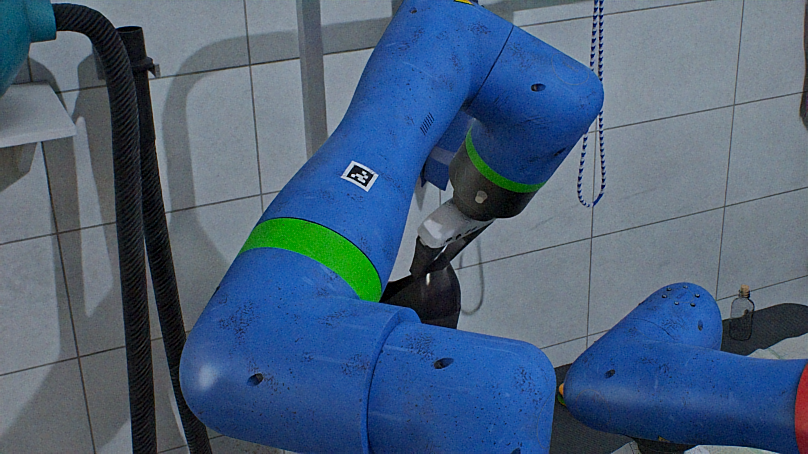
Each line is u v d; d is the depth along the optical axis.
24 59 1.286
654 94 1.896
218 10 1.516
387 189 0.938
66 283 1.561
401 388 0.768
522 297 1.929
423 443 0.767
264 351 0.799
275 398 0.793
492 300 1.903
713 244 2.085
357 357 0.776
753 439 1.042
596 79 1.113
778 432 1.013
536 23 1.743
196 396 0.824
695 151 1.982
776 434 1.016
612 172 1.917
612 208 1.946
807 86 2.045
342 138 0.971
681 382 1.082
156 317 1.640
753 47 1.954
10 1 1.241
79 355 1.609
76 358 1.608
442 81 1.040
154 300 1.629
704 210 2.043
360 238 0.891
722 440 1.071
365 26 1.619
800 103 2.052
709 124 1.974
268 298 0.829
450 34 1.069
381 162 0.951
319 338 0.792
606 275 1.996
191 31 1.510
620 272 2.008
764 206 2.107
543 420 0.768
